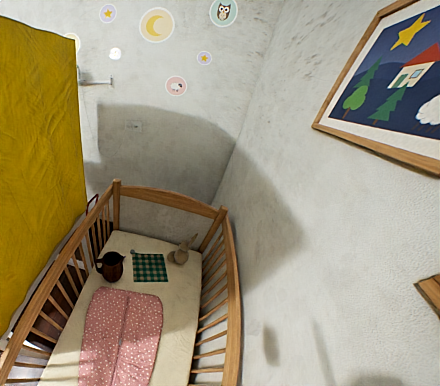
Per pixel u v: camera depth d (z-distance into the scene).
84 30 0.505
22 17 0.396
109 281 0.980
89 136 1.264
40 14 0.394
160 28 0.440
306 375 0.199
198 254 1.144
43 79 0.290
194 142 1.053
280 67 0.290
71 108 0.461
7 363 0.436
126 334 0.815
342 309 0.166
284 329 0.328
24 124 0.325
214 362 0.645
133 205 1.072
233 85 0.601
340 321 0.164
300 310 0.289
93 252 1.775
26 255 0.540
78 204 0.800
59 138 0.490
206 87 0.687
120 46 0.588
